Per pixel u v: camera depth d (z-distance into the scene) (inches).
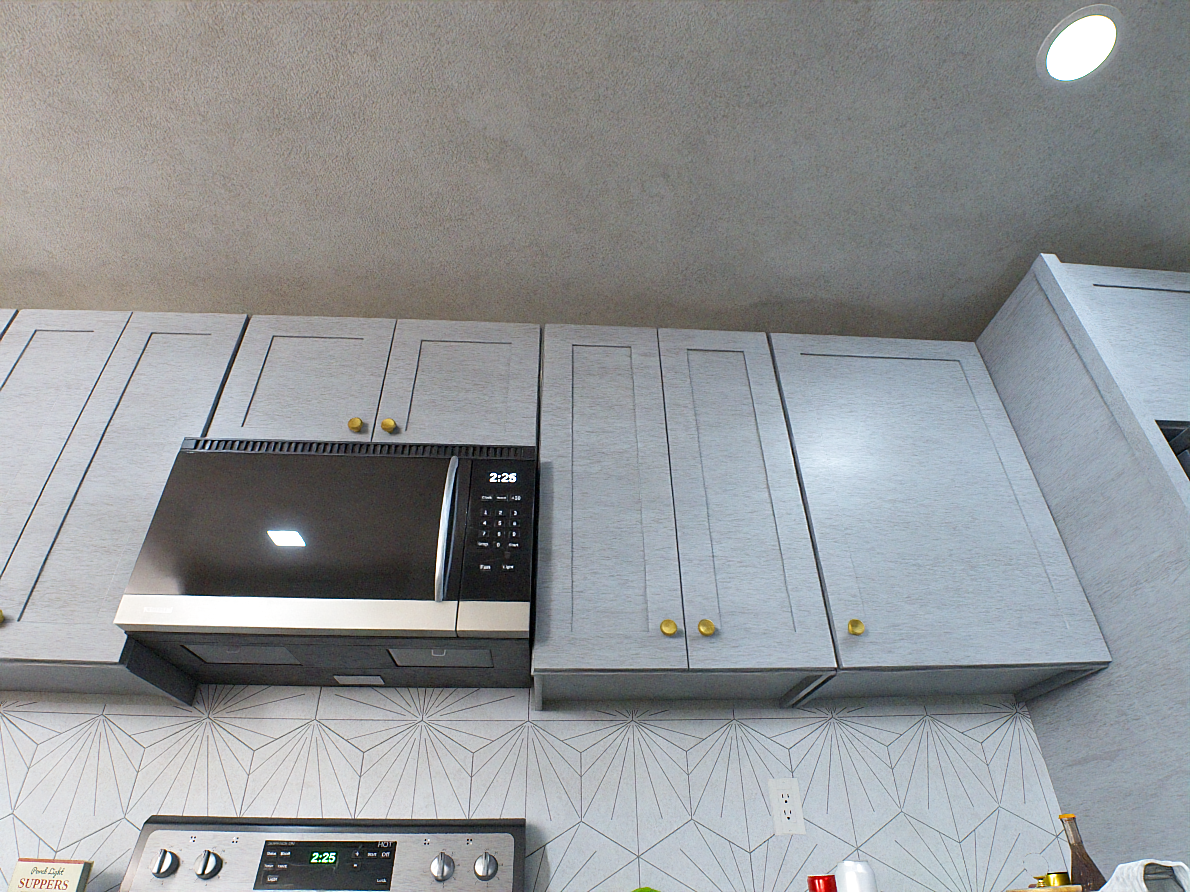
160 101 53.78
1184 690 47.06
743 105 55.66
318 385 63.56
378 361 65.44
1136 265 70.57
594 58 52.23
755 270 70.71
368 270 69.53
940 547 58.62
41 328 64.68
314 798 54.87
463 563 51.24
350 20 49.30
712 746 59.72
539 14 49.41
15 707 56.57
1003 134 57.92
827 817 57.02
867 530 59.05
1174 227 66.32
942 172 61.12
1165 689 48.65
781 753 59.79
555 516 57.22
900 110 56.10
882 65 52.91
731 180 61.65
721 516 58.75
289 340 66.45
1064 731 58.64
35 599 49.88
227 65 51.64
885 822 57.07
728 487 60.50
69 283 69.53
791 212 64.69
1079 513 58.06
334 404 62.45
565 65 52.64
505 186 61.71
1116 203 63.93
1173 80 53.58
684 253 68.67
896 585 56.21
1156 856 48.36
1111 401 54.65
